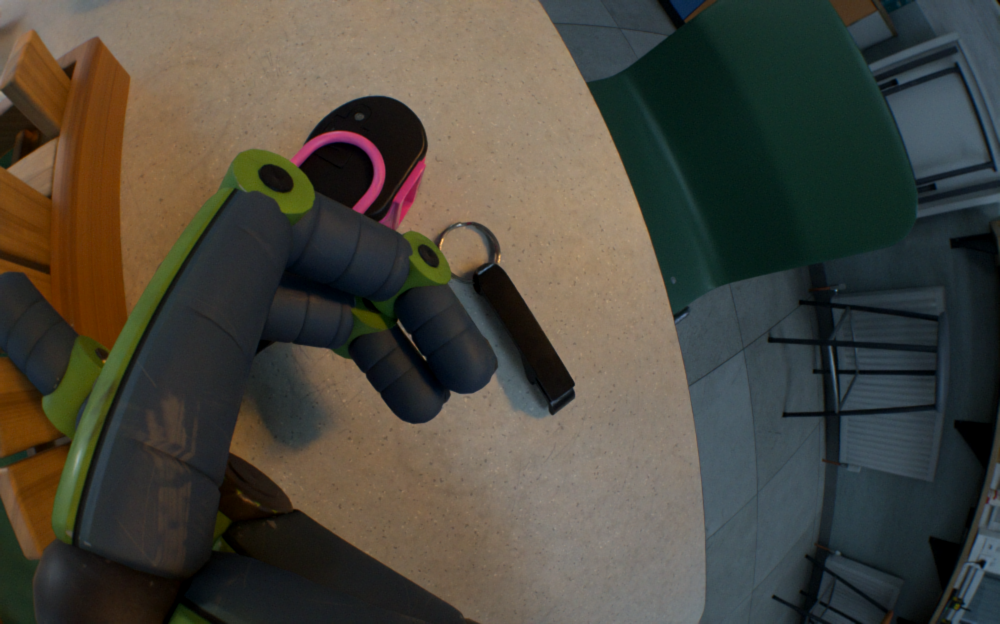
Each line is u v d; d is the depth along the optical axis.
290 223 0.055
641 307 0.160
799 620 1.432
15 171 0.072
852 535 1.121
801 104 0.281
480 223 0.144
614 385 0.157
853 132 0.234
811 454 1.284
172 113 0.115
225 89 0.121
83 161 0.083
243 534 0.051
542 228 0.149
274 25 0.124
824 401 1.305
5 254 0.057
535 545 0.149
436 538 0.140
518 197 0.147
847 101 0.220
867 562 0.978
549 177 0.150
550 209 0.150
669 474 0.165
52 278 0.076
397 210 0.111
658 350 0.162
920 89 0.356
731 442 1.115
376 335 0.081
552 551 0.151
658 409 0.162
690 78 0.398
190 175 0.119
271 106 0.126
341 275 0.067
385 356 0.081
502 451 0.146
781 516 1.233
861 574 0.956
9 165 0.084
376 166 0.099
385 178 0.103
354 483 0.133
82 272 0.086
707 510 1.095
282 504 0.063
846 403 1.123
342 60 0.131
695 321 1.065
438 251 0.085
